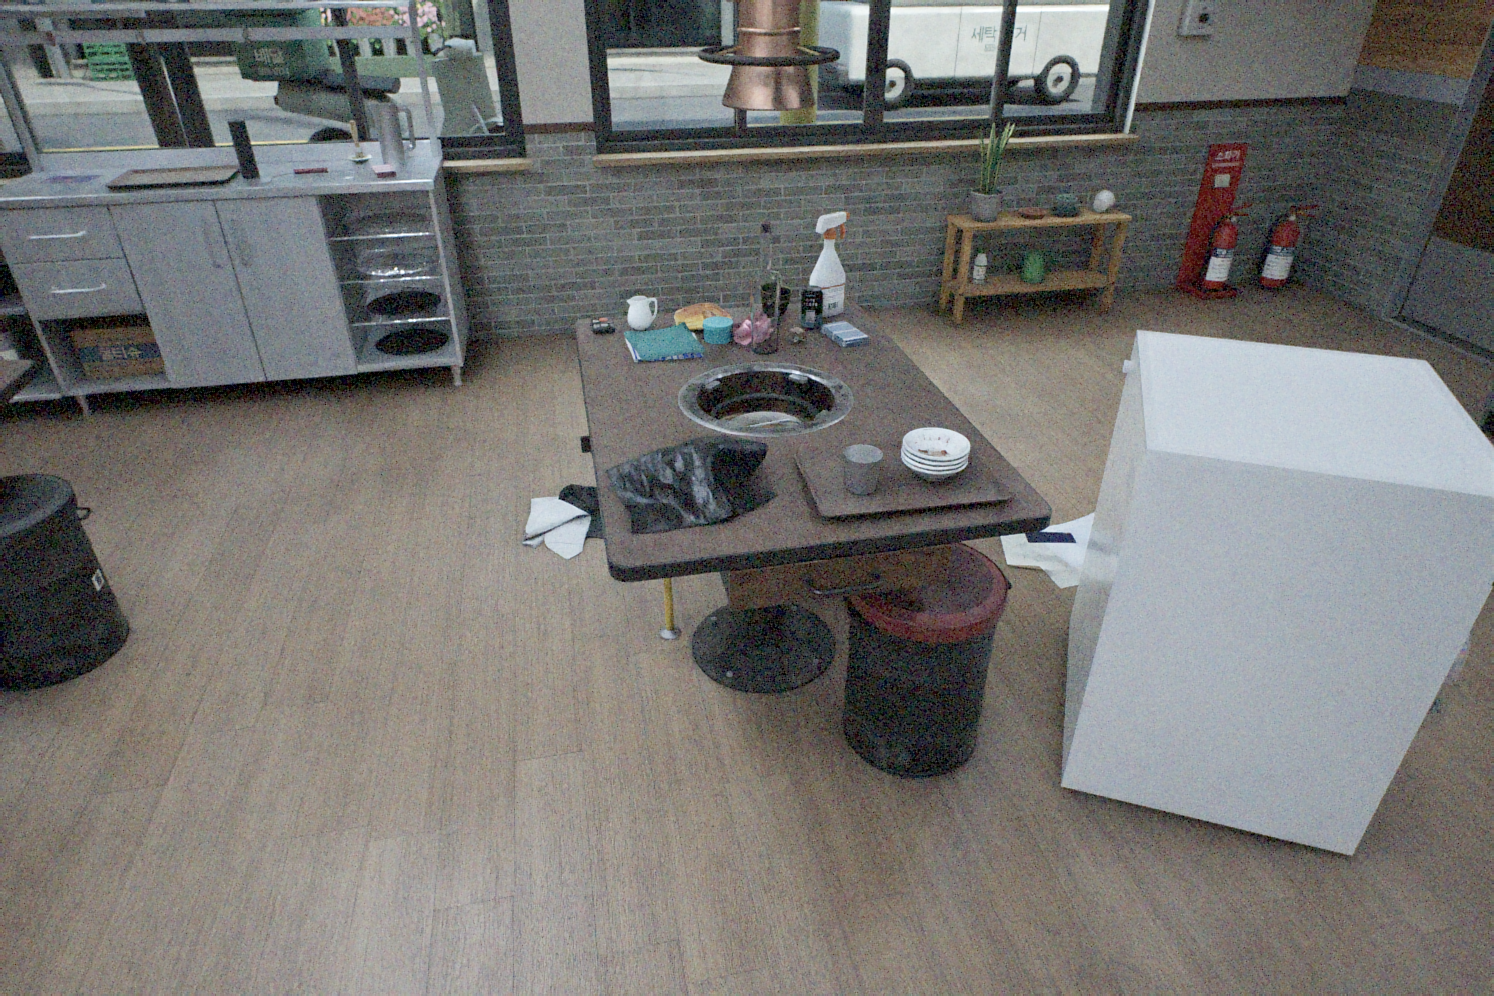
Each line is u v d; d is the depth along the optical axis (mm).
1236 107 4533
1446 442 1581
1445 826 1922
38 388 3549
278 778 2034
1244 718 1764
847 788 2009
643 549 1531
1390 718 1666
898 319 4553
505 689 2278
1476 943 1696
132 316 3666
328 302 3544
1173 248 4871
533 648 2412
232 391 3814
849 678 2055
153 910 1755
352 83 3746
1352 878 1814
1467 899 1774
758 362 2220
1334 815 1808
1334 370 1851
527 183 4022
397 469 3242
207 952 1681
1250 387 1780
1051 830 1913
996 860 1850
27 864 1843
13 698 2252
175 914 1747
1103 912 1750
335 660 2371
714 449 1638
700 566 1515
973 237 4597
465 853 1865
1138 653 1767
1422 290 4405
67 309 3362
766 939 1703
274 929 1720
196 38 3398
